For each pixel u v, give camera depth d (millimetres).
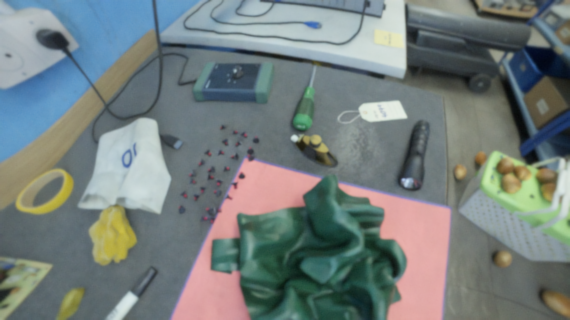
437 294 292
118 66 565
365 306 270
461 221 1118
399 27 663
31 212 367
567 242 784
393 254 294
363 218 343
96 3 468
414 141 425
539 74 1347
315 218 310
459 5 2676
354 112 498
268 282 291
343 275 294
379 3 656
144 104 536
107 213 349
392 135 462
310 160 437
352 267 297
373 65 571
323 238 323
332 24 665
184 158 446
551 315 862
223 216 380
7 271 321
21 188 403
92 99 511
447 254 325
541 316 859
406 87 539
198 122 495
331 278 289
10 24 339
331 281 289
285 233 336
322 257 282
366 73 1551
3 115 378
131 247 344
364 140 458
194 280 319
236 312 293
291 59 1156
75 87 478
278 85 549
